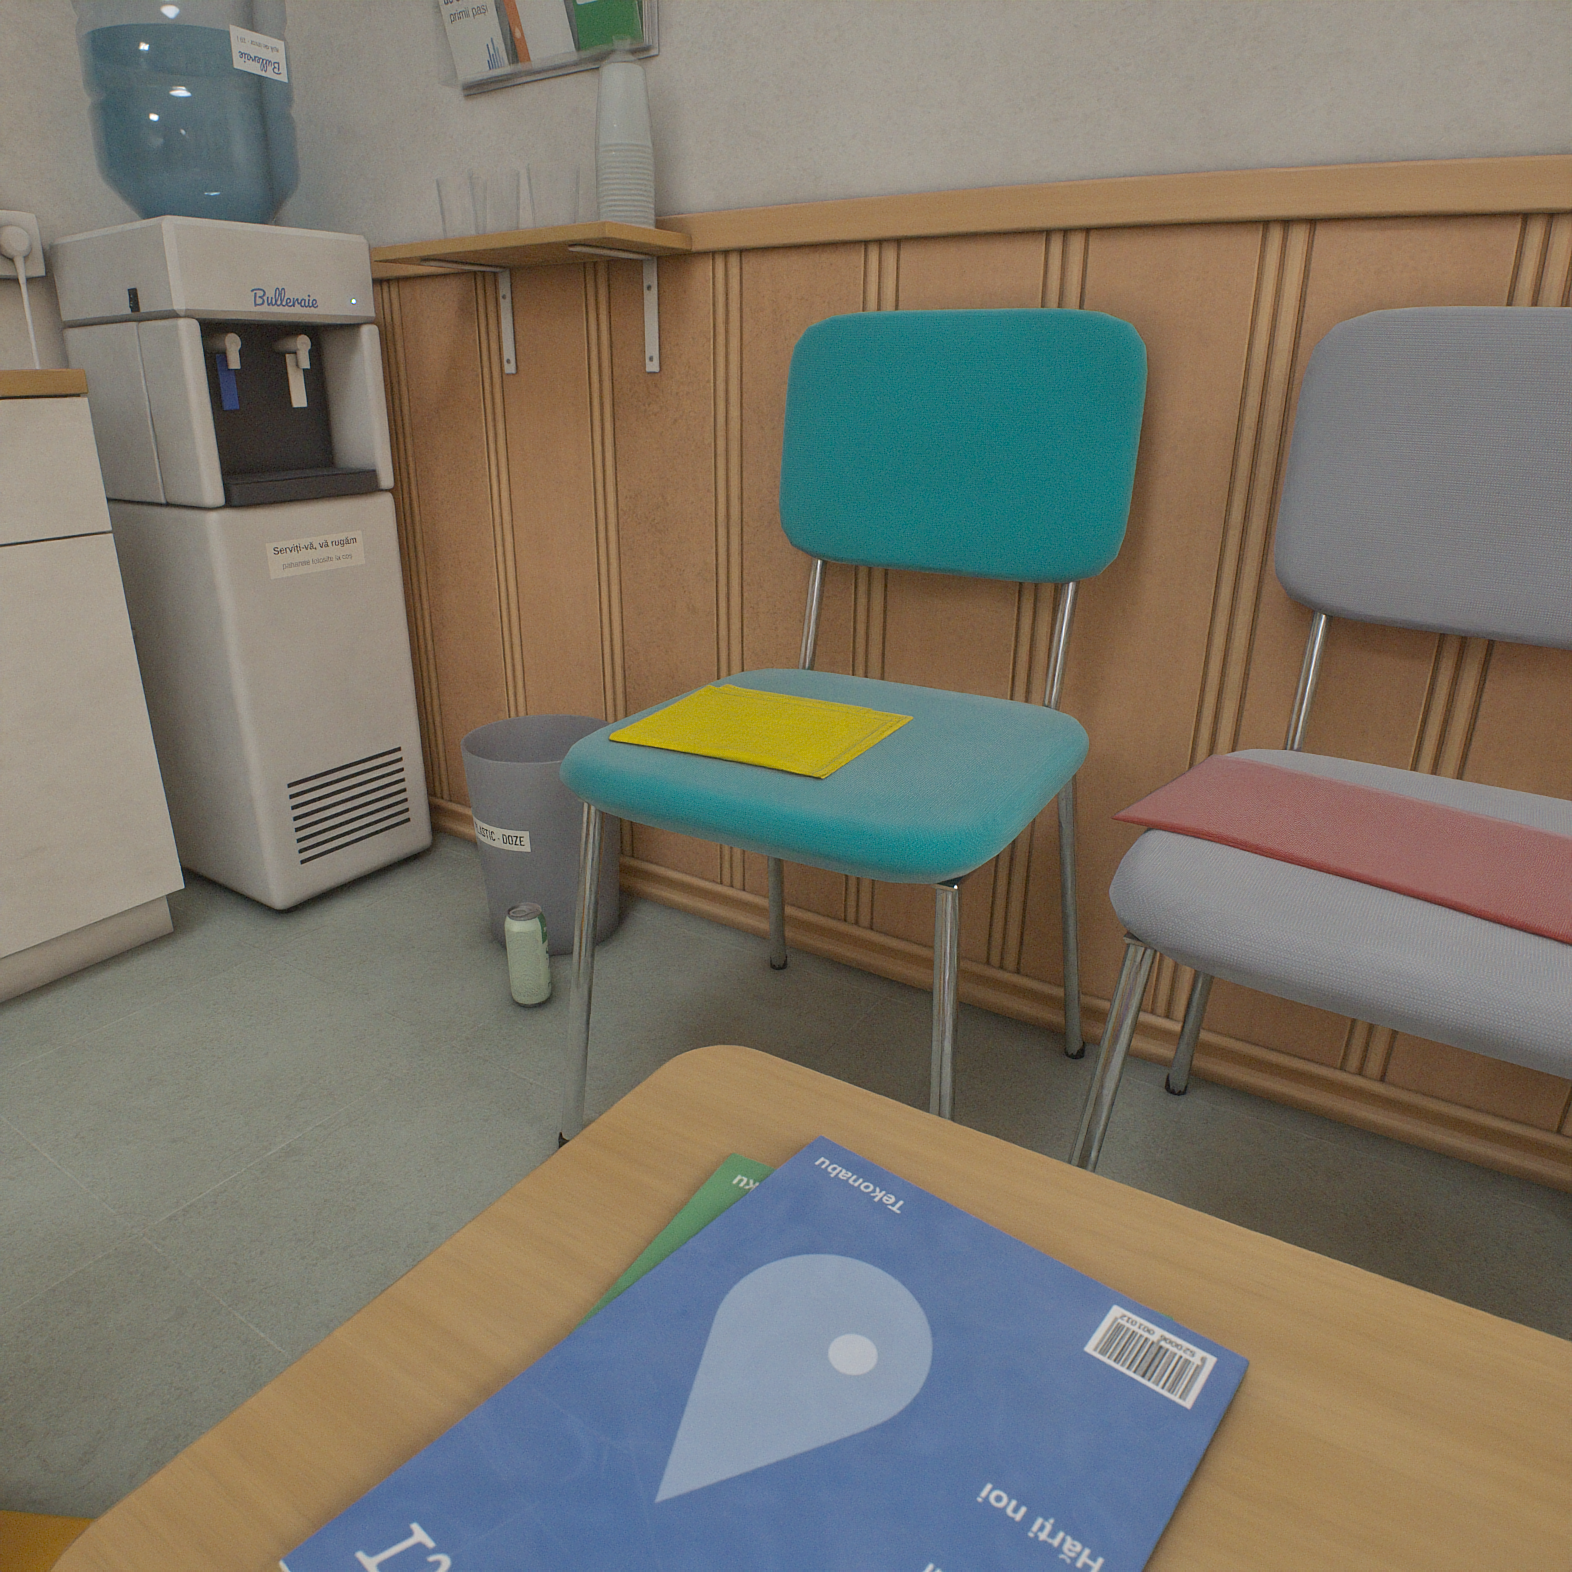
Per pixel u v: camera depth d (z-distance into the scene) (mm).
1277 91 942
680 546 1474
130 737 1409
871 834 818
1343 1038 1173
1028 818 895
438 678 1846
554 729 1616
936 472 1139
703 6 1217
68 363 1484
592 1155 520
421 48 1460
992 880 1363
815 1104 559
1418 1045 1130
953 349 1106
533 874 1473
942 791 878
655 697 1583
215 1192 1070
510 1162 1123
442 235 1542
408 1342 414
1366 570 938
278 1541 337
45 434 1244
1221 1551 337
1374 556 932
